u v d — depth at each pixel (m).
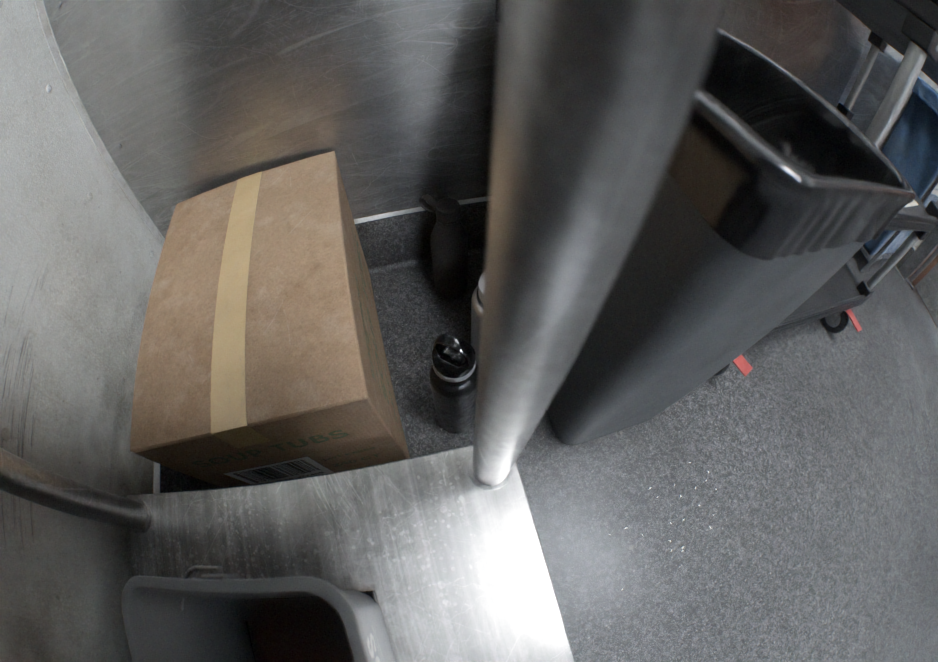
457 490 0.401
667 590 0.538
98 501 0.264
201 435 0.338
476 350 0.698
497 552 0.366
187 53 0.349
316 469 0.540
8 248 0.206
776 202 0.154
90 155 0.360
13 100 0.151
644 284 0.301
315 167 0.563
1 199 0.180
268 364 0.384
